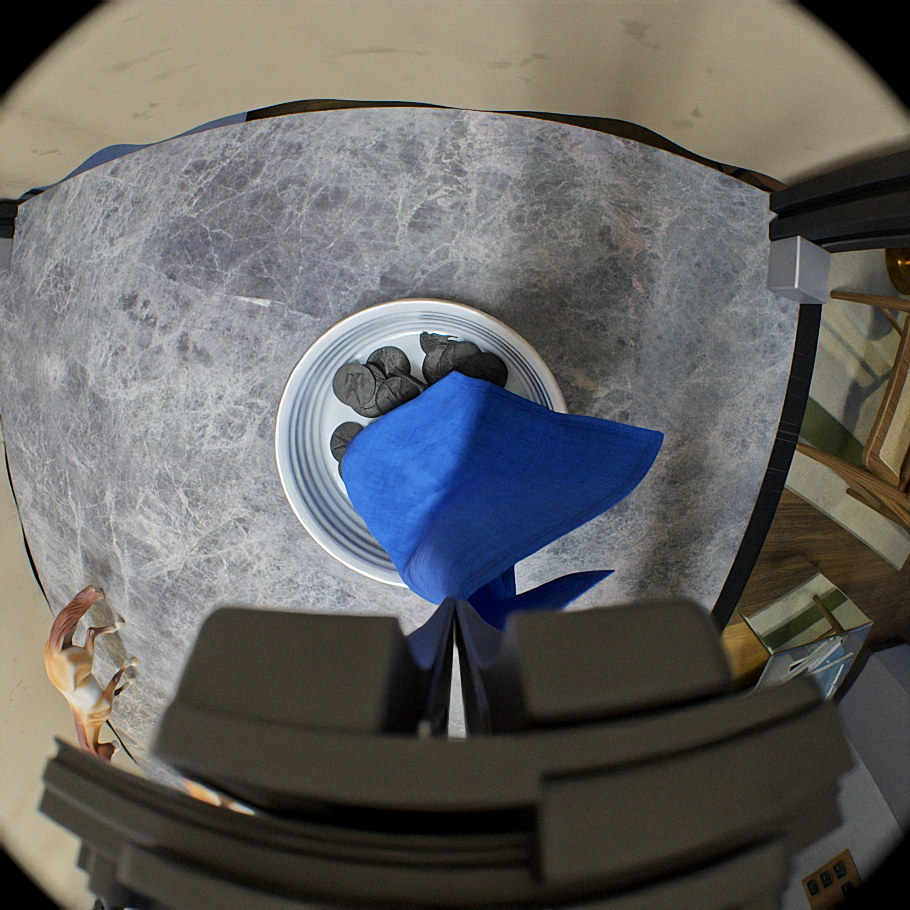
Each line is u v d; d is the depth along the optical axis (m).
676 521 0.288
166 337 0.265
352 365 0.255
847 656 0.703
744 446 0.265
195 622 0.359
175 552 0.331
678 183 0.208
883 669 1.106
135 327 0.263
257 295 0.253
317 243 0.240
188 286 0.252
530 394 0.256
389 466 0.255
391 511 0.268
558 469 0.226
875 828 0.654
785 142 0.138
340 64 0.155
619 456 0.200
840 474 0.823
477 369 0.251
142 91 0.134
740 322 0.236
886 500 0.675
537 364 0.217
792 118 0.110
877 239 0.124
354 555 0.267
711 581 0.304
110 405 0.287
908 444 0.619
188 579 0.340
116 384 0.280
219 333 0.263
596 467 0.206
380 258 0.243
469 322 0.221
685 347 0.247
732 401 0.255
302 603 0.335
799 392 0.249
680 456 0.272
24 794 0.239
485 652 0.078
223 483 0.302
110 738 0.488
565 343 0.253
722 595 0.312
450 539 0.175
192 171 0.220
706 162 0.771
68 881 0.223
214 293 0.253
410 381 0.235
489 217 0.230
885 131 0.072
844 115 0.083
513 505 0.191
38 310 0.258
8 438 0.310
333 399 0.271
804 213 0.166
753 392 0.251
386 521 0.268
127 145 0.433
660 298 0.238
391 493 0.264
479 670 0.066
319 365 0.238
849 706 1.252
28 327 0.264
